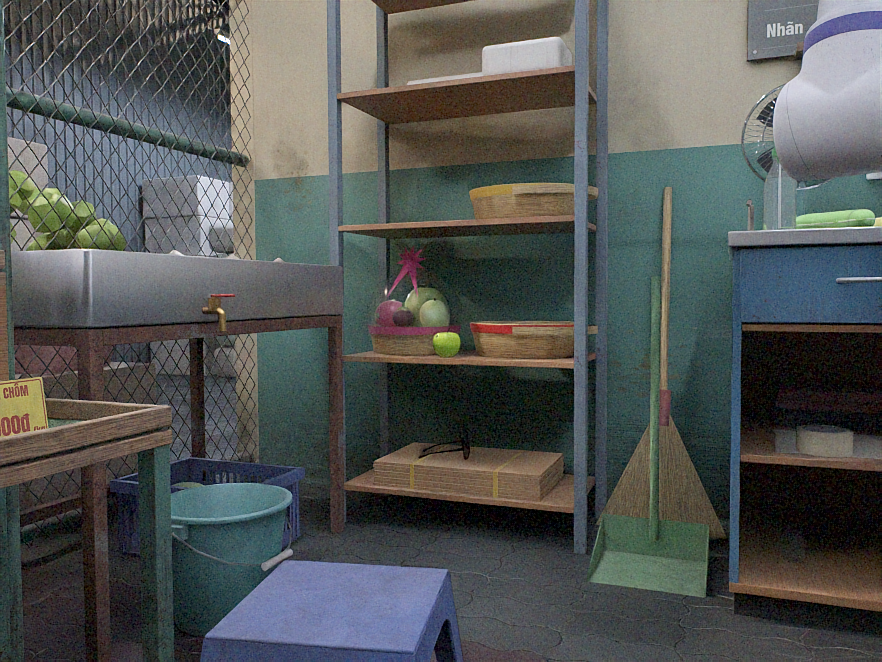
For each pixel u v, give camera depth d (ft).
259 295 5.668
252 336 8.955
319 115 8.483
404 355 7.103
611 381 7.387
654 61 7.108
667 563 6.046
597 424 7.265
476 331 6.892
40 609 5.253
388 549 6.451
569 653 4.564
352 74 8.305
